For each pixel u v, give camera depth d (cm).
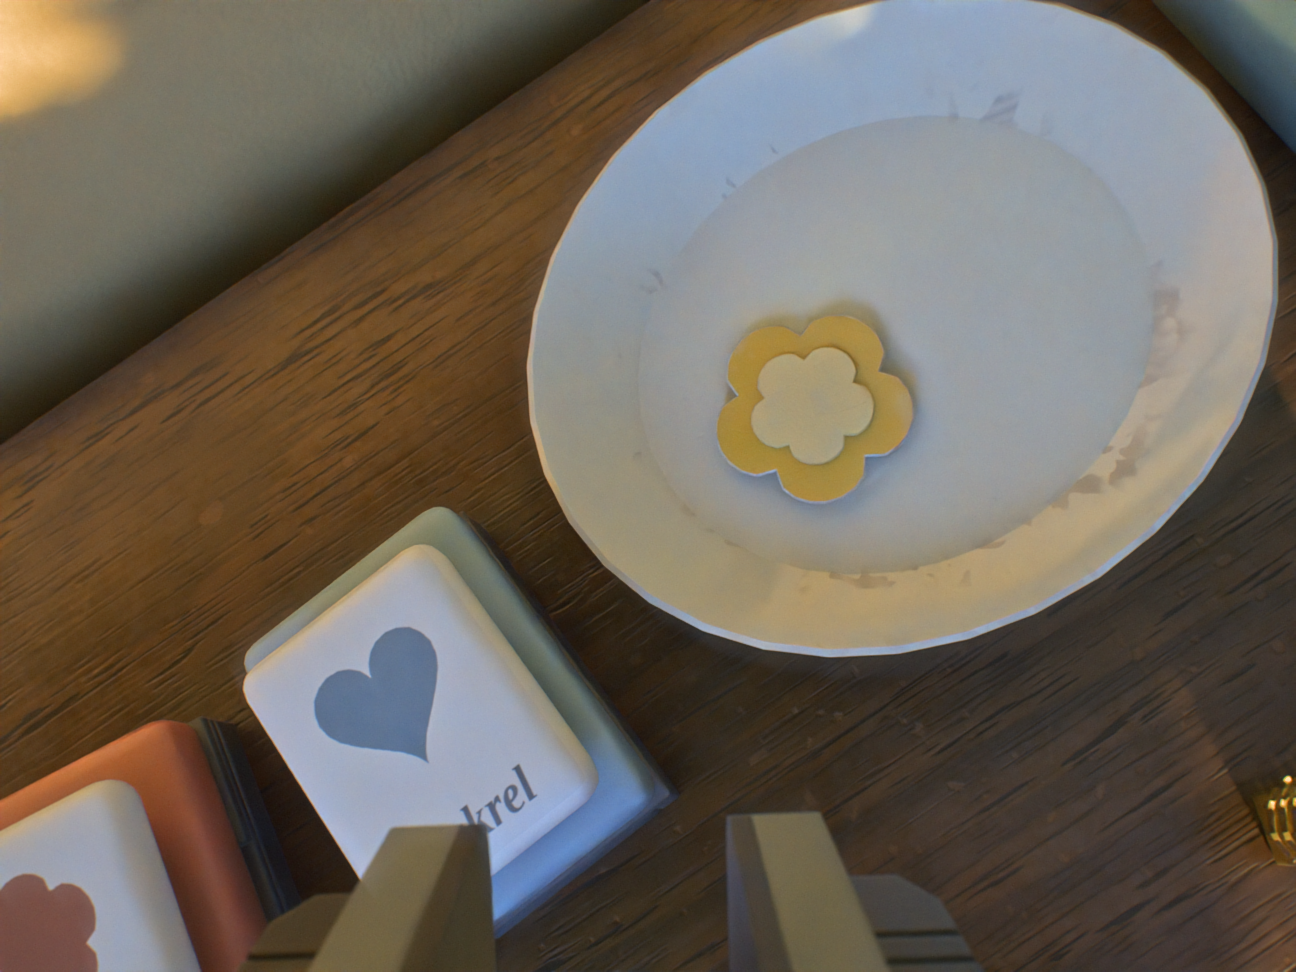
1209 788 26.2
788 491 28.1
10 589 31.7
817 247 29.7
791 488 28.1
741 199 30.3
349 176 37.1
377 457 30.9
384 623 24.5
